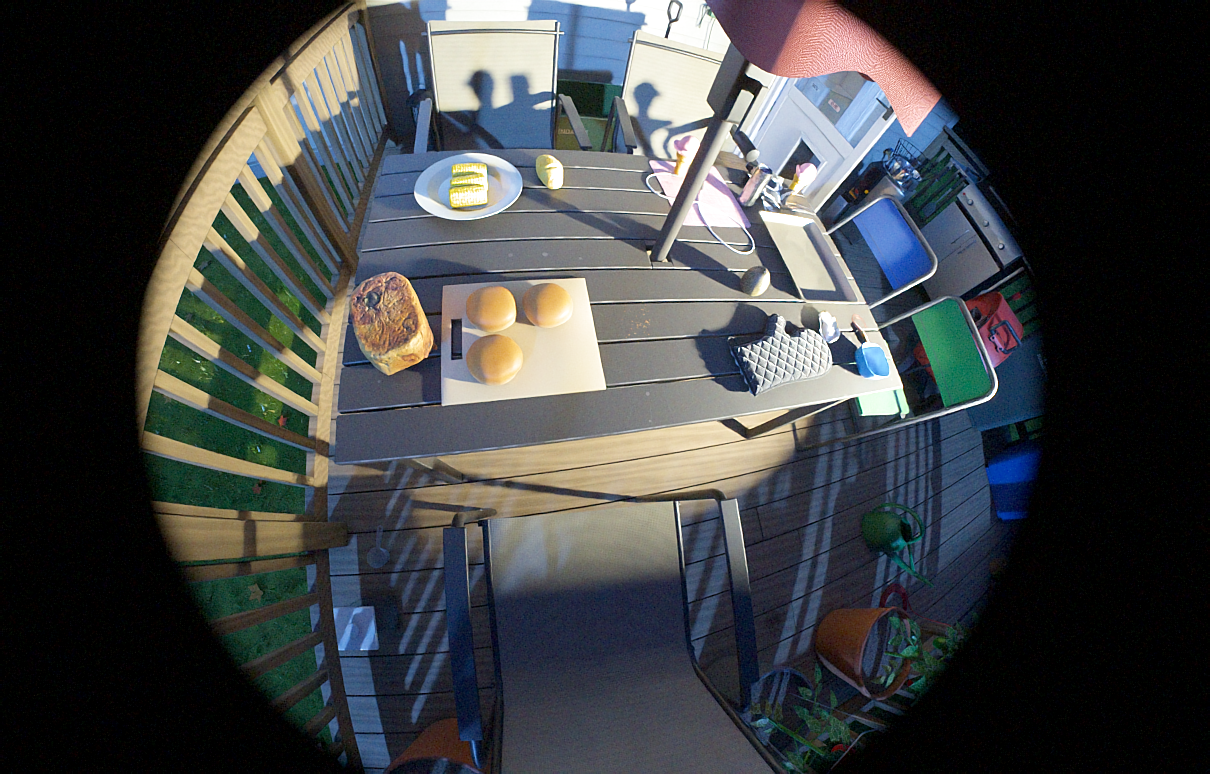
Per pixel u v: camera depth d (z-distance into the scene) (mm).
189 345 508
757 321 774
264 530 640
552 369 629
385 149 1777
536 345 641
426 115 986
